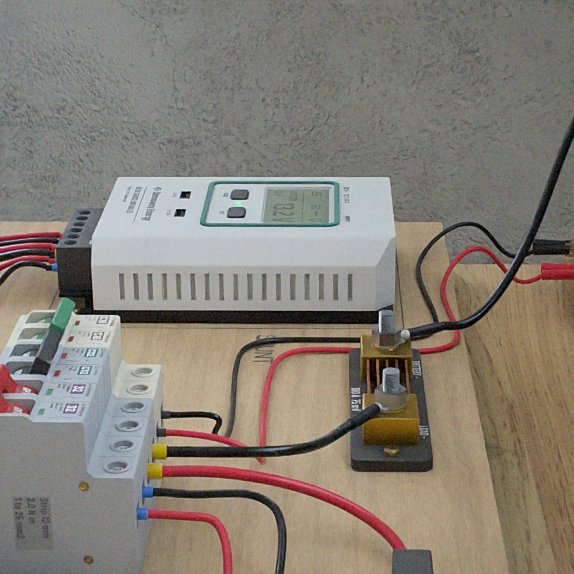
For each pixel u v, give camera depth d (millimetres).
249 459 730
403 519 676
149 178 975
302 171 1928
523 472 789
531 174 1921
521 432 831
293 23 1861
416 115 1898
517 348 935
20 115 1911
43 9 1863
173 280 873
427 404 783
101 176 1937
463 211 1941
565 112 1891
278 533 623
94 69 1888
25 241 952
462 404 783
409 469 716
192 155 1924
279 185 959
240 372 821
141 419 653
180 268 870
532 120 1896
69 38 1875
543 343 942
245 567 641
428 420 754
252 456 669
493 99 1888
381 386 736
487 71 1875
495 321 975
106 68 1887
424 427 746
